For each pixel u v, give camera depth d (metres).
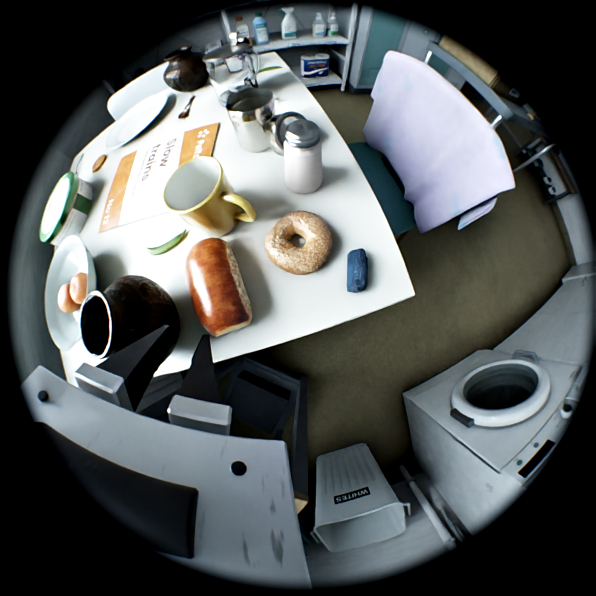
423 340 0.986
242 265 0.279
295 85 0.314
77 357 0.270
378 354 0.986
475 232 1.033
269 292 0.275
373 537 0.451
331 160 0.292
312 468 0.932
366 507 0.476
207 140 0.297
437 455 0.606
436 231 1.036
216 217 0.228
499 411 0.404
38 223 0.278
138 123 0.314
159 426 0.061
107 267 0.284
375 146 0.560
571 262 0.973
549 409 0.269
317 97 1.143
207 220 0.223
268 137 0.245
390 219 0.578
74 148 0.385
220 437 0.068
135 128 0.313
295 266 0.253
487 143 0.229
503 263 1.013
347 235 0.280
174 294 0.277
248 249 0.281
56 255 0.230
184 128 0.308
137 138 0.313
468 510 0.320
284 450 0.072
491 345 0.970
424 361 0.976
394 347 0.987
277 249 0.252
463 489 0.385
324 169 0.290
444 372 0.934
